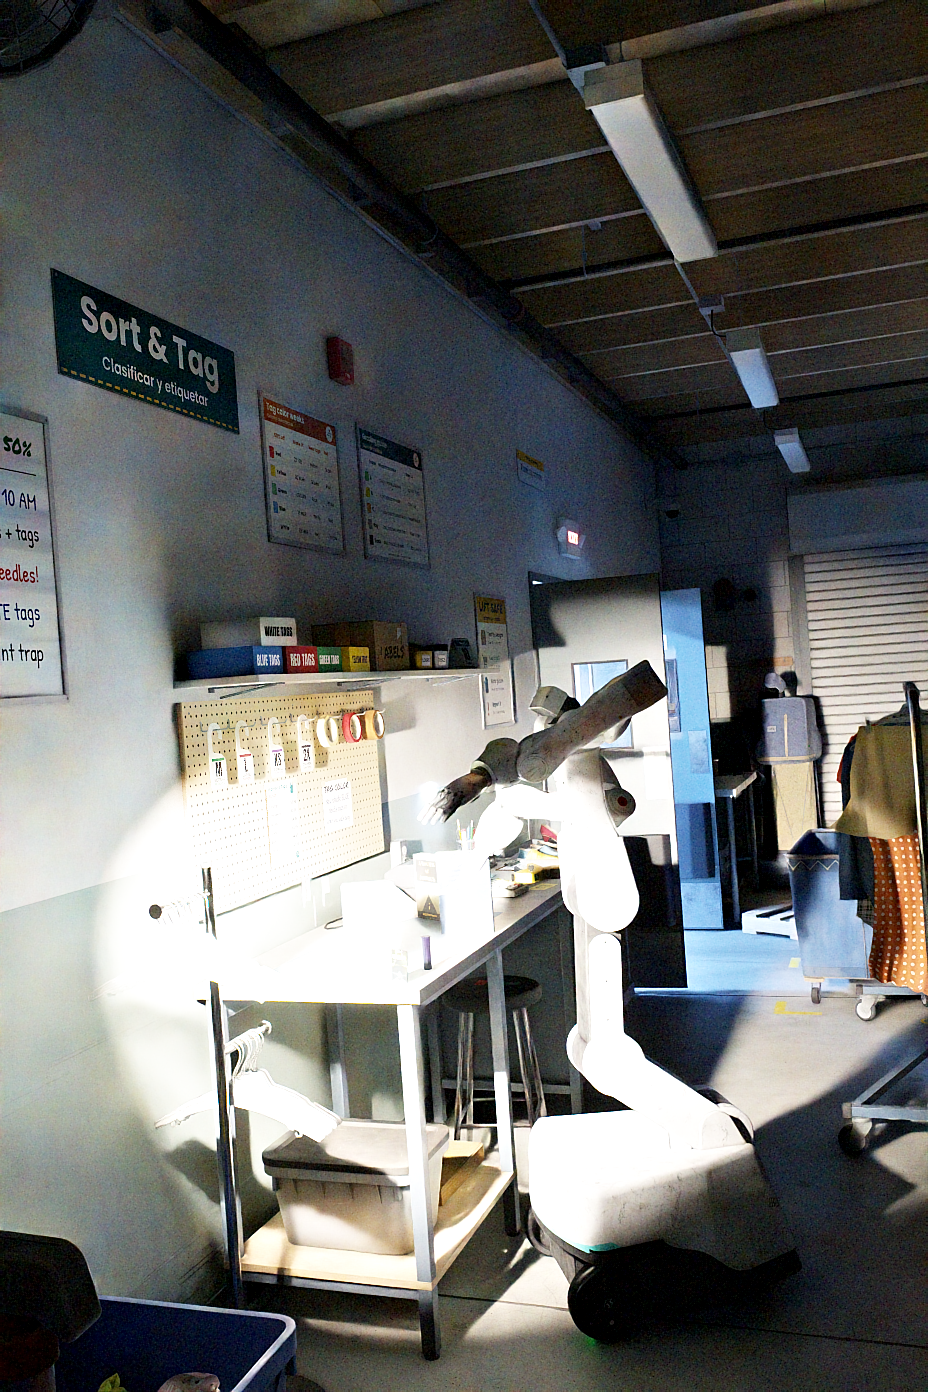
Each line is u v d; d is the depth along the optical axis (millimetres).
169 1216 2930
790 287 6141
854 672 9377
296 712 3669
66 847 2661
